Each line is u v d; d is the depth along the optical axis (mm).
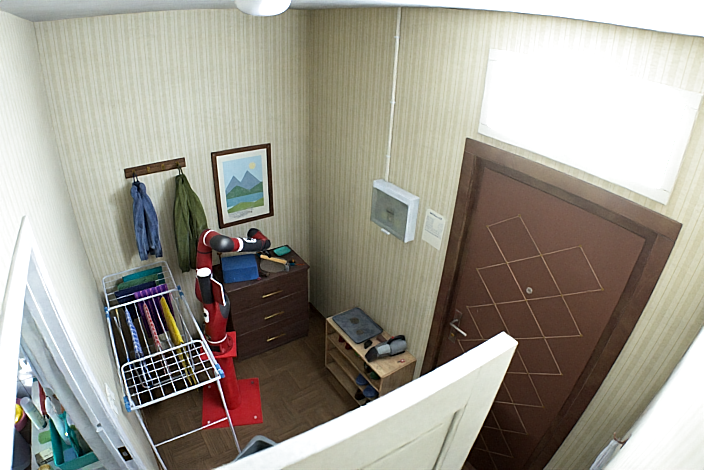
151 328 2307
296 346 3461
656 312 1241
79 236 2332
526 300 1802
